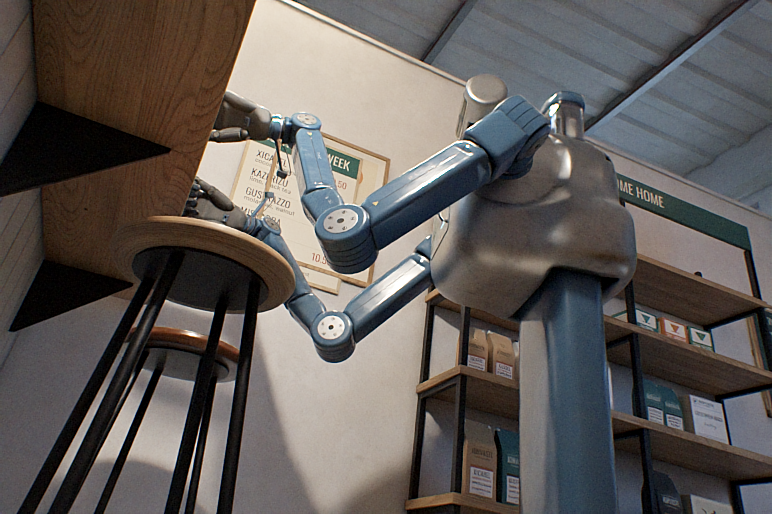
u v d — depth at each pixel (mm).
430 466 2194
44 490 947
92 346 1893
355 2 4203
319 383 2147
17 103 1079
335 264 1221
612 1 4018
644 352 2632
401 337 2369
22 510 926
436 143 2910
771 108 4613
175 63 1034
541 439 1246
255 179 2373
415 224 1263
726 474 2682
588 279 1346
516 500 1981
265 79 2628
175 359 1518
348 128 2712
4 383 1760
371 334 2318
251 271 1050
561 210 1351
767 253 3675
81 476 798
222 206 1760
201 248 1008
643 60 4381
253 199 2331
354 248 1185
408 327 2402
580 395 1208
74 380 1834
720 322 3060
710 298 2890
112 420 1388
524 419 1356
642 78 4488
